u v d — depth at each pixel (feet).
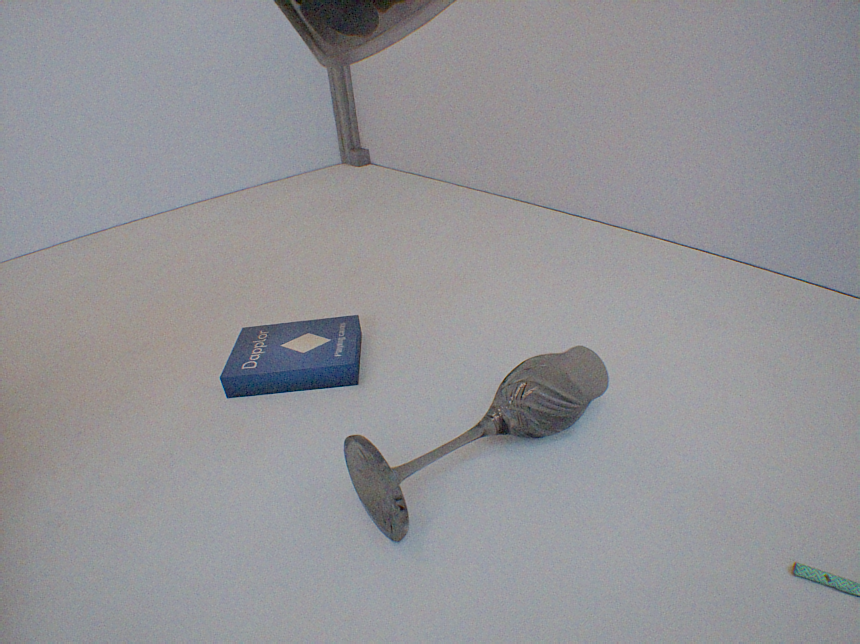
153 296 1.666
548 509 0.808
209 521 0.844
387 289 1.542
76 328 1.519
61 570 0.768
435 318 1.367
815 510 0.736
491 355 1.195
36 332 1.524
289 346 1.198
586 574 0.702
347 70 2.786
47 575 0.759
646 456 0.881
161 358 1.318
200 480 0.929
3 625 0.681
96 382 1.246
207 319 1.485
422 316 1.382
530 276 1.530
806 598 0.620
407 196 2.351
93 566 0.773
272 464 0.952
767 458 0.840
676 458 0.868
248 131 2.678
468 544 0.767
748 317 1.227
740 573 0.669
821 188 1.234
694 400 0.991
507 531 0.780
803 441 0.861
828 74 1.120
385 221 2.077
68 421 1.114
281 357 1.160
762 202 1.375
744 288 1.353
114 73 2.198
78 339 1.455
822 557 0.667
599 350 1.171
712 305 1.292
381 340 1.297
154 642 0.660
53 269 2.012
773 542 0.702
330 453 0.965
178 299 1.625
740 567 0.677
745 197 1.409
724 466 0.839
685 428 0.928
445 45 2.144
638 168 1.656
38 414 1.146
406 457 0.939
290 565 0.760
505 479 0.871
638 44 1.486
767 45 1.206
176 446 1.016
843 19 1.046
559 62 1.736
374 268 1.684
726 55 1.298
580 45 1.644
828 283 1.304
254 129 2.694
